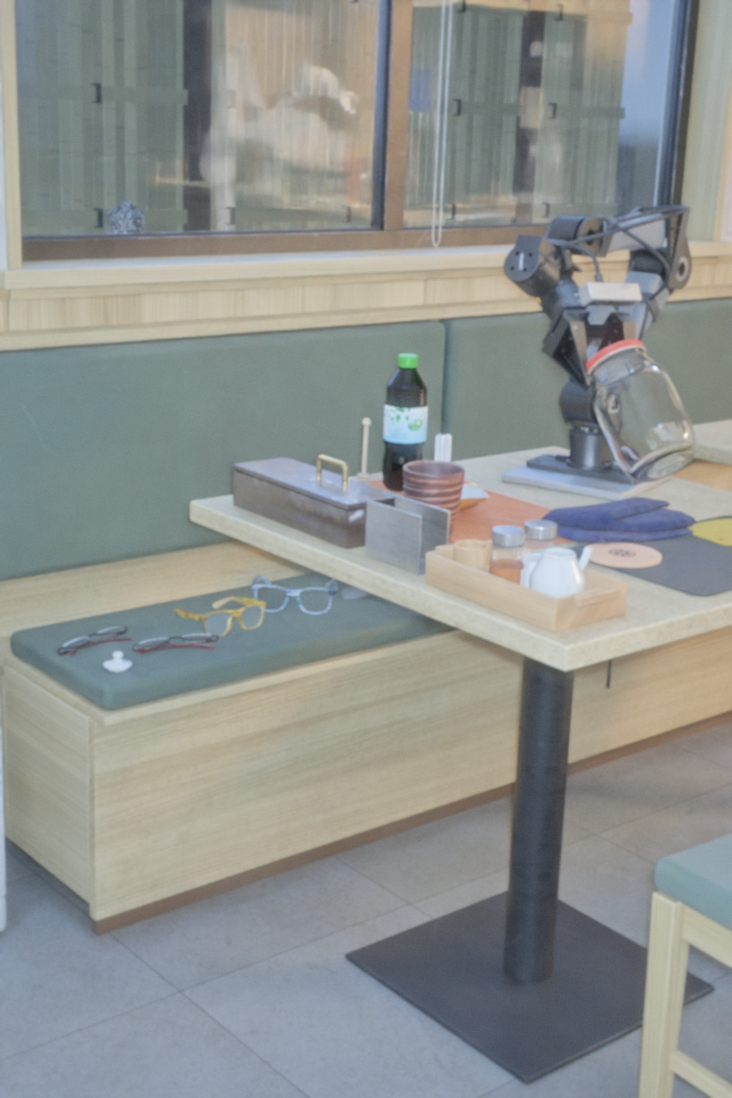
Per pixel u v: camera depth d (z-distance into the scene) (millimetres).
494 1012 2271
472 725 2830
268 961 2409
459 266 3099
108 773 2341
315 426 2892
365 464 2317
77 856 2409
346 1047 2198
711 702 3285
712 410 3629
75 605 2729
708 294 3560
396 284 3046
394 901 2604
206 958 2411
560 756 2260
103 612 2769
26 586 2658
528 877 2308
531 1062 2157
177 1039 2203
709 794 3062
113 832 2372
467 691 2800
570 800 3011
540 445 3289
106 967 2377
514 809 2310
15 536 2549
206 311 2782
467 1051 2200
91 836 2362
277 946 2453
